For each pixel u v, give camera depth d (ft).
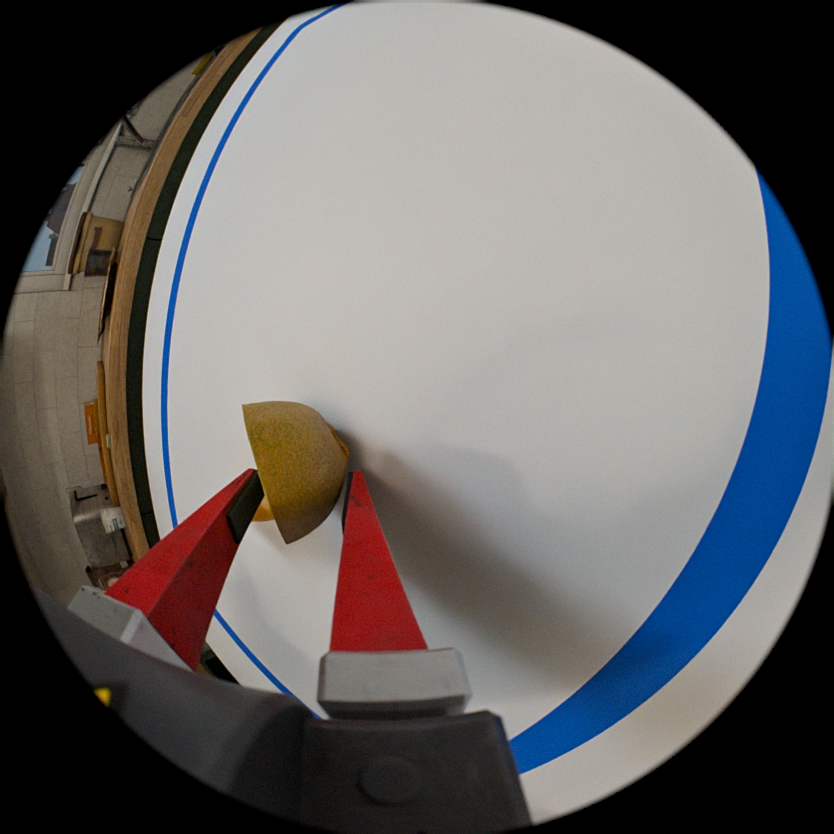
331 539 0.477
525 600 0.320
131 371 1.422
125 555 2.159
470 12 0.199
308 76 0.429
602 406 0.264
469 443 0.339
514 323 0.299
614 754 0.230
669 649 0.218
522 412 0.306
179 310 0.799
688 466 0.220
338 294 0.414
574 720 0.280
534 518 0.309
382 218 0.364
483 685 0.360
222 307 0.608
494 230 0.294
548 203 0.258
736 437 0.188
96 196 1.295
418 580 0.396
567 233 0.255
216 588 0.238
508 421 0.314
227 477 0.661
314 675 0.625
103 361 1.733
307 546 0.517
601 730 0.253
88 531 1.703
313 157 0.424
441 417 0.353
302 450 0.323
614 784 0.207
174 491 1.002
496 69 0.234
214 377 0.648
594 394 0.267
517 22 0.174
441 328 0.341
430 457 0.366
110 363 1.195
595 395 0.266
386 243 0.365
